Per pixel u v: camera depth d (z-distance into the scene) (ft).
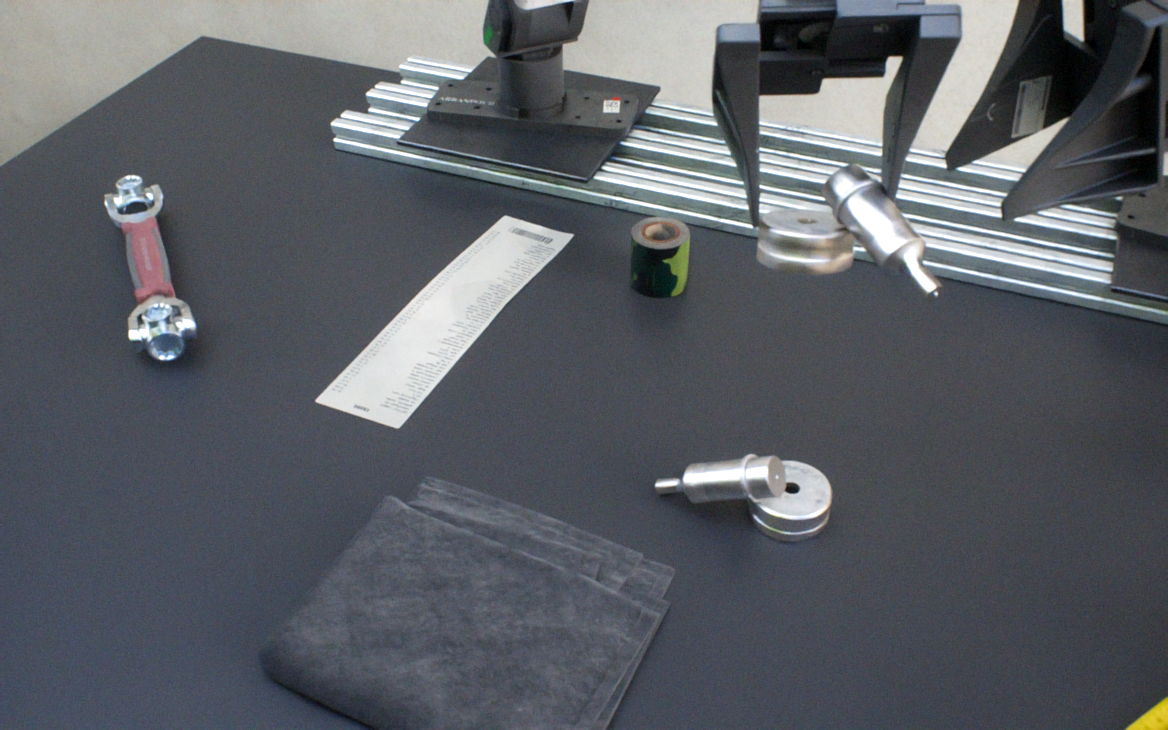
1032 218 3.358
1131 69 1.885
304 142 3.952
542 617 2.349
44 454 2.809
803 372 3.004
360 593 2.400
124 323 3.199
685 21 4.558
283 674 2.263
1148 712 2.193
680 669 2.317
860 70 2.187
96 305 3.264
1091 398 2.913
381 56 5.242
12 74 6.292
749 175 2.114
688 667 2.320
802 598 2.447
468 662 2.269
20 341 3.144
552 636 2.313
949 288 3.272
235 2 5.390
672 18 4.572
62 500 2.692
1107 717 2.221
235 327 3.179
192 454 2.802
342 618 2.351
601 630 2.345
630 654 2.312
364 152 3.867
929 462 2.749
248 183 3.753
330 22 5.242
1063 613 2.409
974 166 3.583
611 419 2.877
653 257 3.171
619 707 2.252
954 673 2.301
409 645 2.301
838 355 3.054
